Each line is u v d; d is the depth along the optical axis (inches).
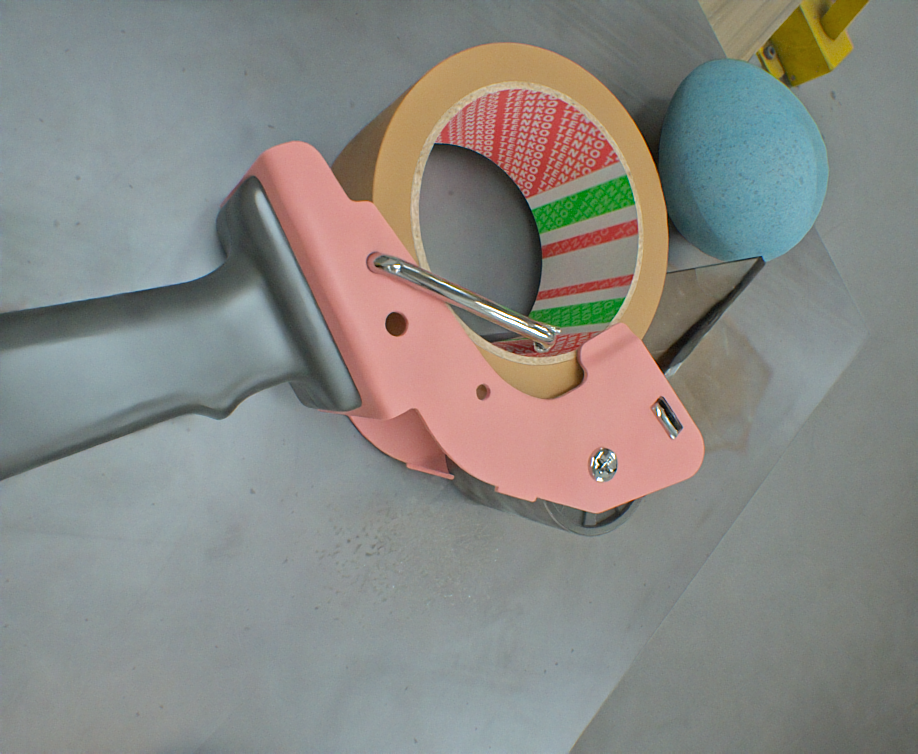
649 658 43.66
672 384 11.56
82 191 7.58
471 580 9.82
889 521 55.32
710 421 11.97
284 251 6.57
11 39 7.28
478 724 9.87
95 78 7.64
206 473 8.17
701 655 45.74
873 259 54.39
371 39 9.13
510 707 10.12
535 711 10.32
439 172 9.59
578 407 7.69
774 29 28.12
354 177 7.33
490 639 9.96
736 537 47.28
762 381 12.57
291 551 8.64
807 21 45.56
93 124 7.63
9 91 7.27
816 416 51.18
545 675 10.40
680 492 11.67
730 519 12.22
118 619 7.74
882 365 54.92
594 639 10.83
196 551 8.12
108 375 6.16
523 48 7.56
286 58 8.62
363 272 6.49
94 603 7.63
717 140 9.68
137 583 7.83
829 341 13.49
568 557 10.60
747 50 27.39
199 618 8.14
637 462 8.11
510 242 10.12
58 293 7.48
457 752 9.71
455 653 9.70
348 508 8.98
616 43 11.04
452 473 9.37
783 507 49.49
